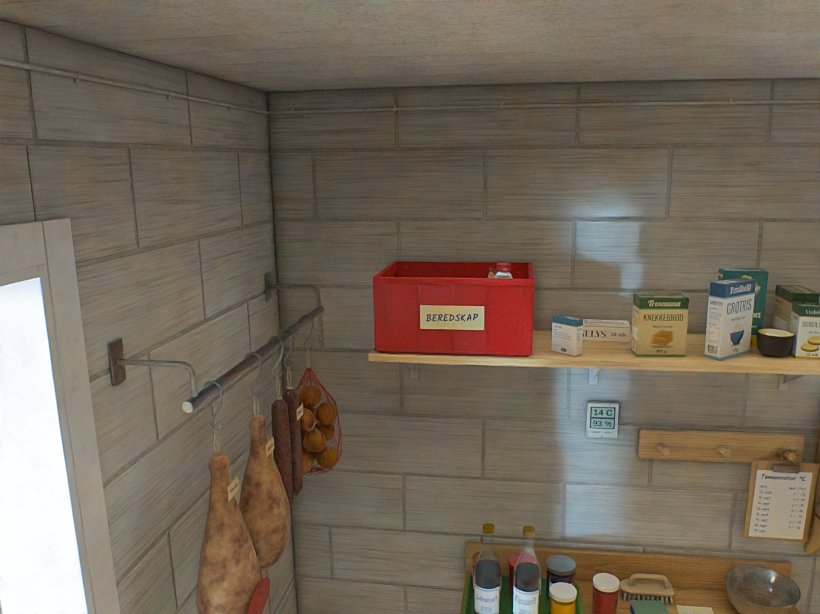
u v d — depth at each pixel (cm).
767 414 187.4
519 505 204.8
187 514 148.0
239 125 172.1
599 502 200.6
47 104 101.1
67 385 105.2
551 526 204.6
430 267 191.8
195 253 150.0
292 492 167.2
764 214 176.6
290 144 192.3
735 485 193.1
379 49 123.8
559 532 204.7
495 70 153.7
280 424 161.5
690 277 182.9
